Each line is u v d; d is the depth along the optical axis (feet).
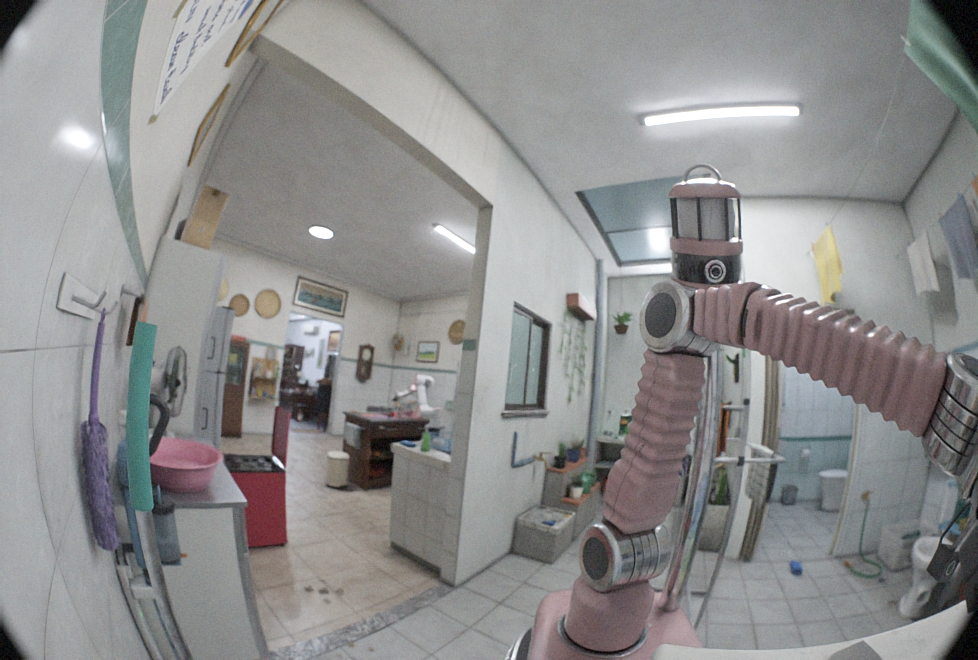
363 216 11.306
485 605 4.686
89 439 0.765
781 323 0.761
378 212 10.983
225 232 12.340
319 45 2.818
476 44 4.231
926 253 2.182
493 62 4.641
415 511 6.322
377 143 7.210
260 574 4.018
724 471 7.492
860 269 4.476
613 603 1.234
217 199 4.168
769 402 5.822
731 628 2.935
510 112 5.980
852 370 0.492
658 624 1.295
